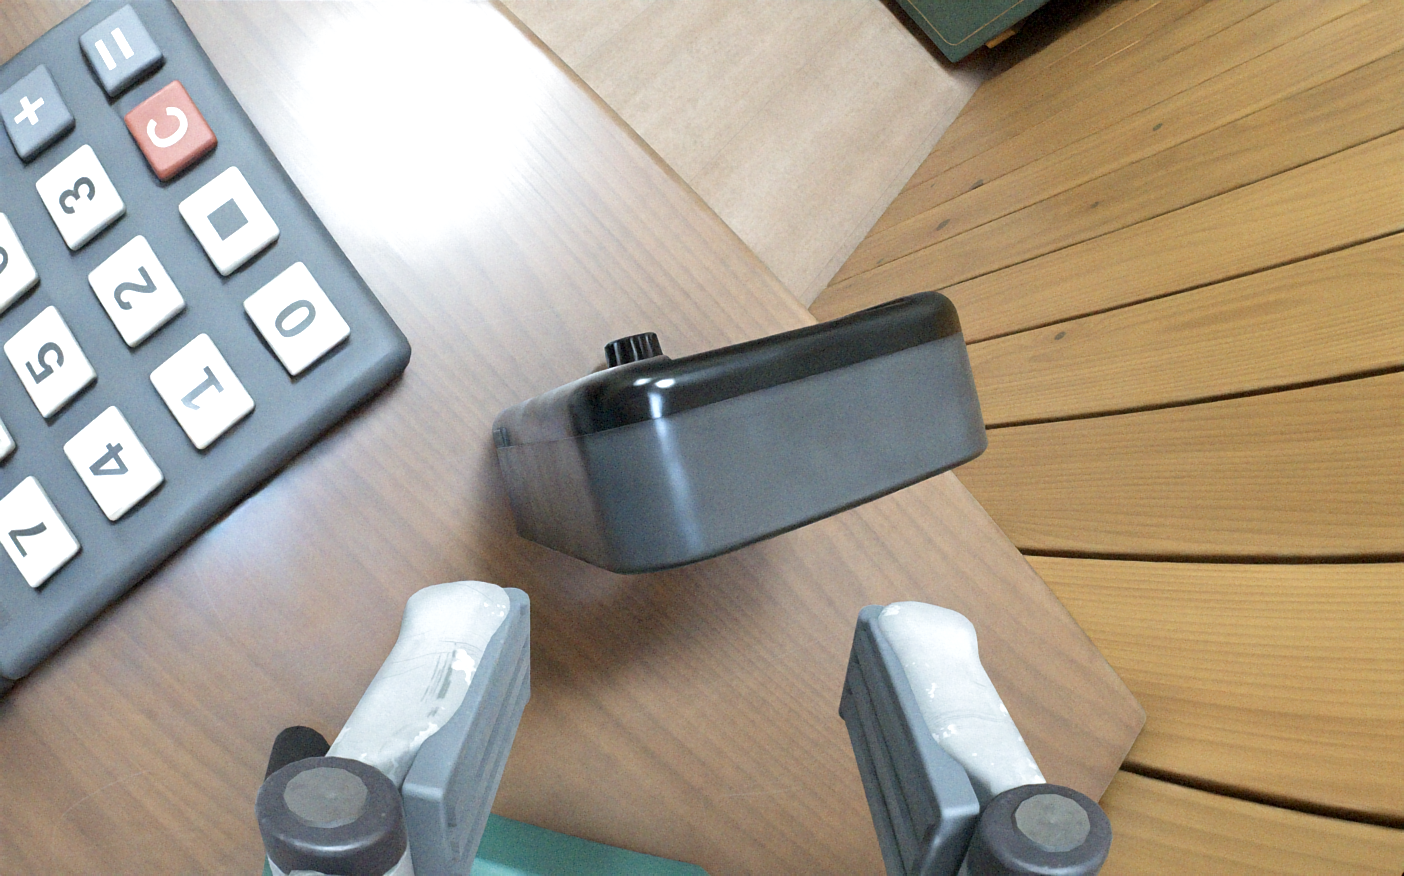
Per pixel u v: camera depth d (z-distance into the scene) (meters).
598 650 0.225
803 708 0.239
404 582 0.214
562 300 0.238
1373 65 0.421
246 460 0.191
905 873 0.061
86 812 0.175
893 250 1.156
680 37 1.302
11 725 0.174
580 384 0.139
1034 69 1.241
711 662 0.233
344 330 0.197
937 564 0.260
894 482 0.141
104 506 0.174
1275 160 0.488
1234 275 0.460
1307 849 0.170
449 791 0.062
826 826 0.235
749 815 0.229
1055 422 0.535
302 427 0.196
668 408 0.131
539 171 0.242
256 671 0.198
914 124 1.411
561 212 0.242
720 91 1.306
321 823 0.053
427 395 0.223
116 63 0.189
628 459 0.132
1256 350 0.393
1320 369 0.333
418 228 0.229
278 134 0.222
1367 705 0.190
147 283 0.184
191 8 0.219
